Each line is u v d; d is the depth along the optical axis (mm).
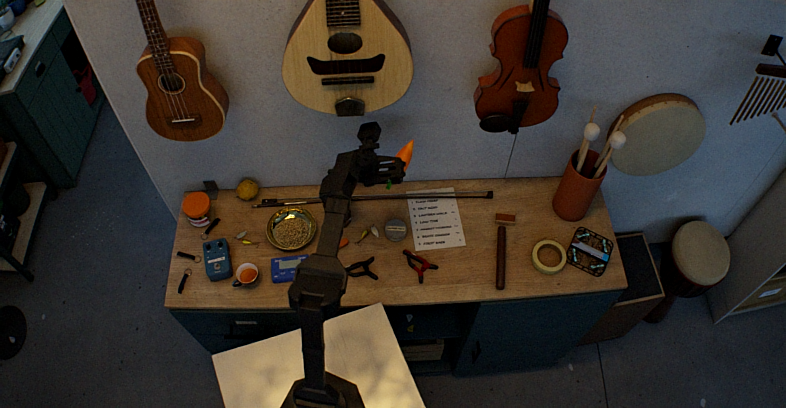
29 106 2186
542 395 2083
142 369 2152
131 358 2179
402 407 1229
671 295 2060
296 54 1040
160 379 2129
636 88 1320
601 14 1113
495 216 1572
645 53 1209
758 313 2215
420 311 1836
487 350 1815
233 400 1236
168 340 2238
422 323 1811
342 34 1091
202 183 1621
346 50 1123
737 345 2130
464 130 1466
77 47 3002
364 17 982
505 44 1059
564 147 1539
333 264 1017
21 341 2172
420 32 1170
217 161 1533
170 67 1047
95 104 3016
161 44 997
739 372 2048
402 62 1067
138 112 1329
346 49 1121
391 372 1281
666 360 2128
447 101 1367
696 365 2098
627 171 1556
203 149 1482
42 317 2273
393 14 1045
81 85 2891
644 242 1951
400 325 1808
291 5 1087
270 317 1468
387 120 1422
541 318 1574
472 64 1258
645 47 1192
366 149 1226
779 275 1799
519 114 1215
